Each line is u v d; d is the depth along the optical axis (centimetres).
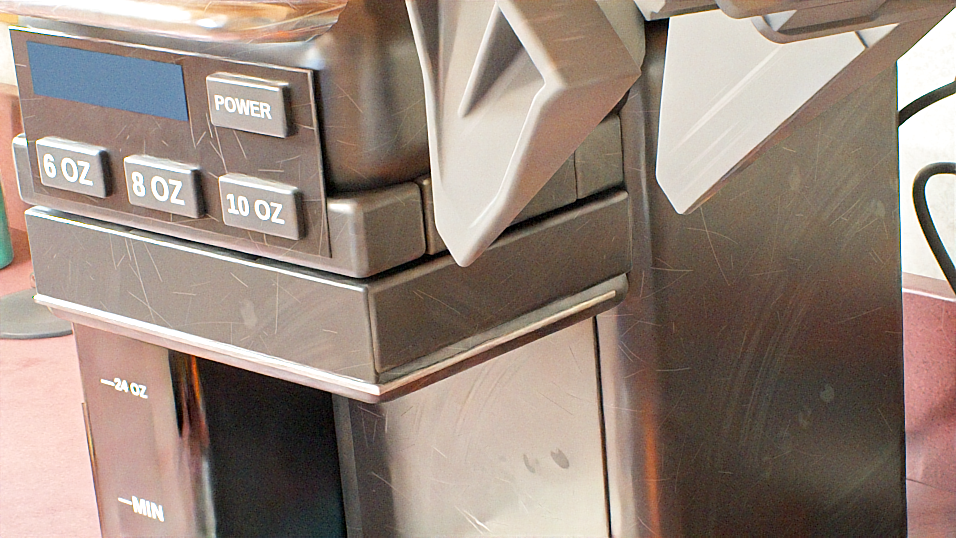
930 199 110.6
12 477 122.4
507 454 90.8
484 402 90.8
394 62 73.5
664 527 87.8
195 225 78.8
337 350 76.3
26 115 83.3
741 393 89.2
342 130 73.6
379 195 74.3
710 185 56.8
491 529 92.8
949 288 109.8
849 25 50.9
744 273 87.9
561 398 87.9
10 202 164.1
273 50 73.9
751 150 55.7
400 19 73.8
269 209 75.4
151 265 81.5
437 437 93.3
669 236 84.4
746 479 90.5
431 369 77.1
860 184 92.0
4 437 127.8
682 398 86.7
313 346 77.0
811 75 54.1
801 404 92.1
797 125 55.5
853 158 91.4
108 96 79.7
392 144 74.2
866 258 93.3
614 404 86.4
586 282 81.8
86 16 75.0
